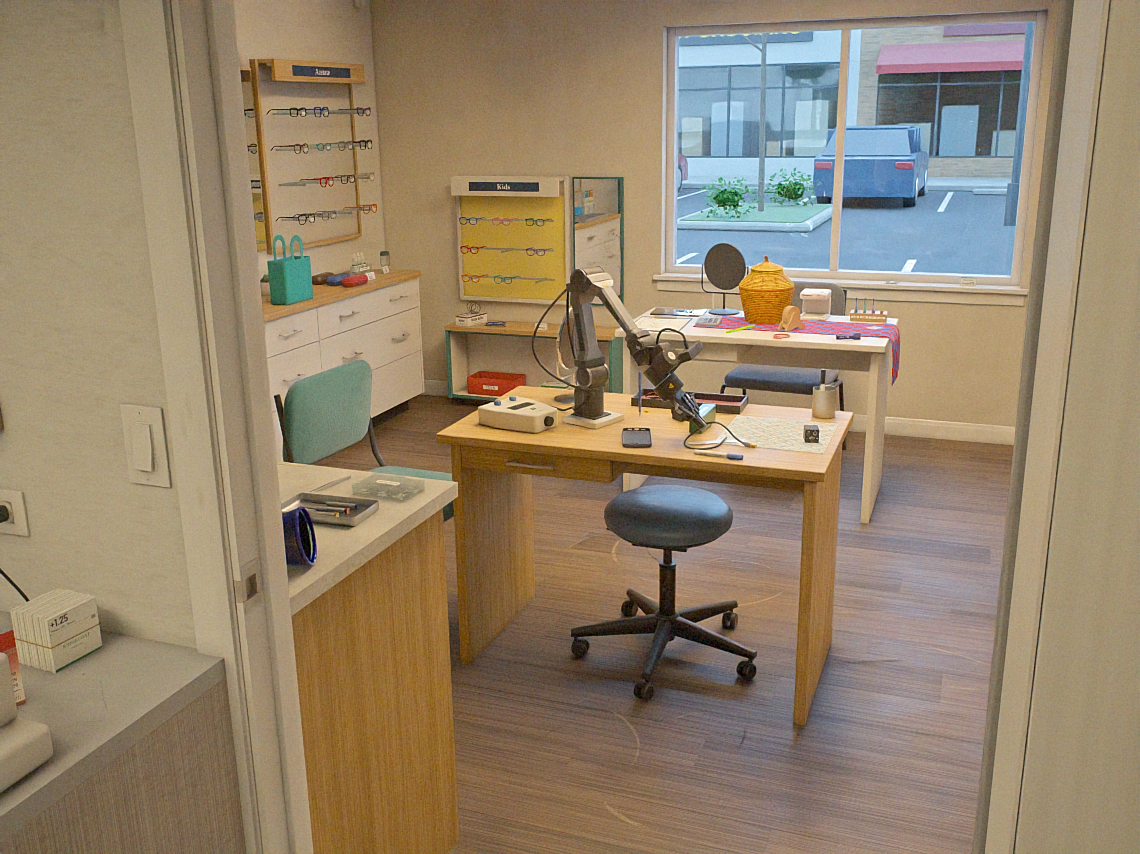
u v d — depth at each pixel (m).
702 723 2.986
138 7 1.290
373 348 5.646
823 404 3.177
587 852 2.472
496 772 2.778
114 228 1.405
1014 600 0.209
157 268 1.381
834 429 3.078
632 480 4.771
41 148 1.413
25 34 1.375
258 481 1.490
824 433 3.042
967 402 5.433
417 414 6.120
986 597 3.726
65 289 1.462
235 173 1.386
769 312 4.555
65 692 1.433
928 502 4.631
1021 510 0.235
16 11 1.371
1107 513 0.092
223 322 1.407
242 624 1.505
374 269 6.084
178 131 1.325
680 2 5.429
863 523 4.408
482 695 3.148
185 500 1.467
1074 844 0.100
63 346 1.490
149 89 1.315
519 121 5.896
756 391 5.812
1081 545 0.093
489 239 6.117
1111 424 0.090
